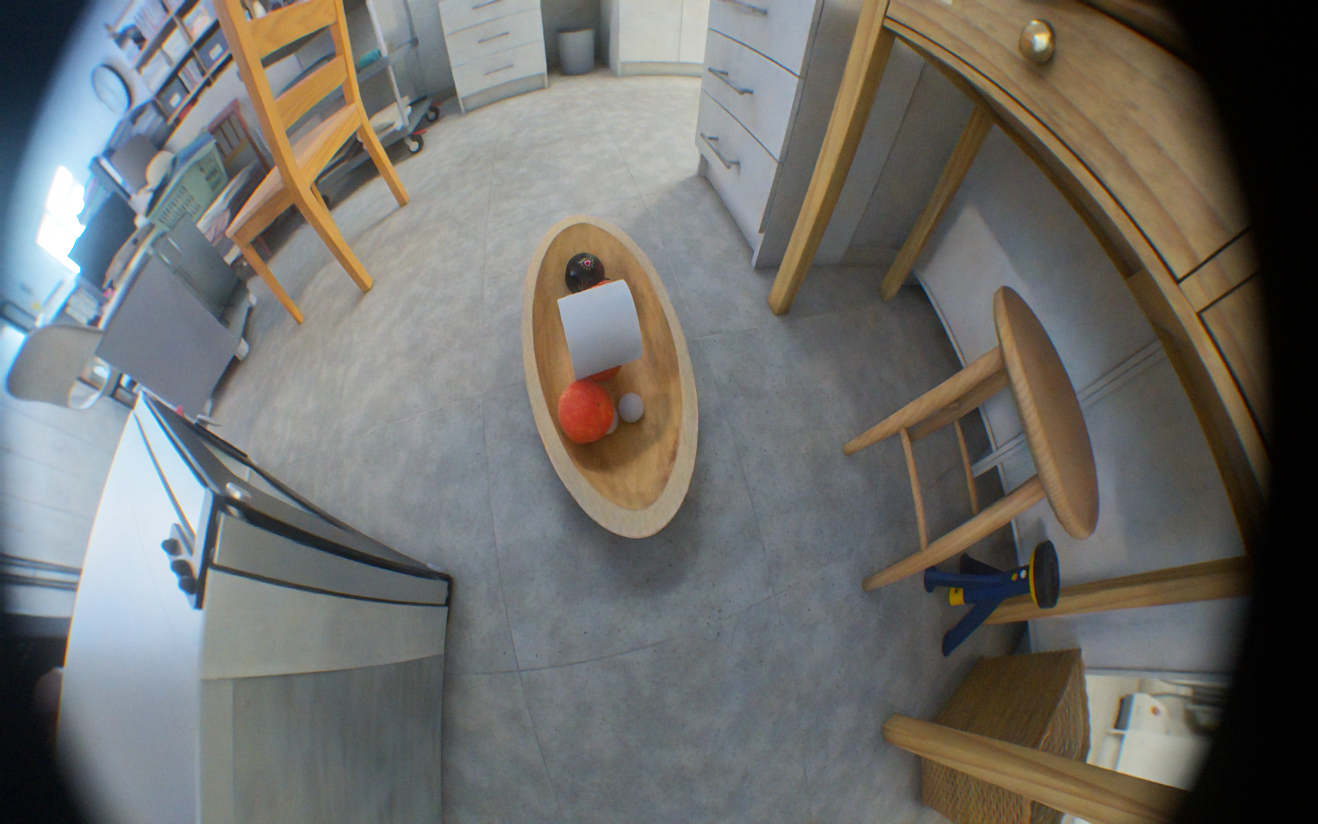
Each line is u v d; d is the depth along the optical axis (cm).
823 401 64.6
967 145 30.0
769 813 33.7
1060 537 24.5
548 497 57.6
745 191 67.3
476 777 36.9
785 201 60.6
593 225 67.6
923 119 36.9
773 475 59.0
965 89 18.0
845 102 30.1
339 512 54.1
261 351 73.2
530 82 128.8
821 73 34.1
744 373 66.6
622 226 82.3
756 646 47.9
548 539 55.0
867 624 47.1
